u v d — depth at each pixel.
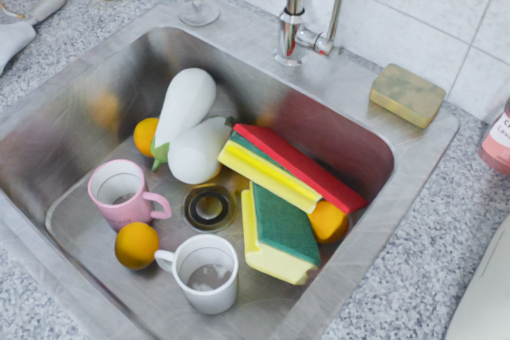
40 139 0.621
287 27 0.582
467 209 0.500
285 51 0.617
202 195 0.712
